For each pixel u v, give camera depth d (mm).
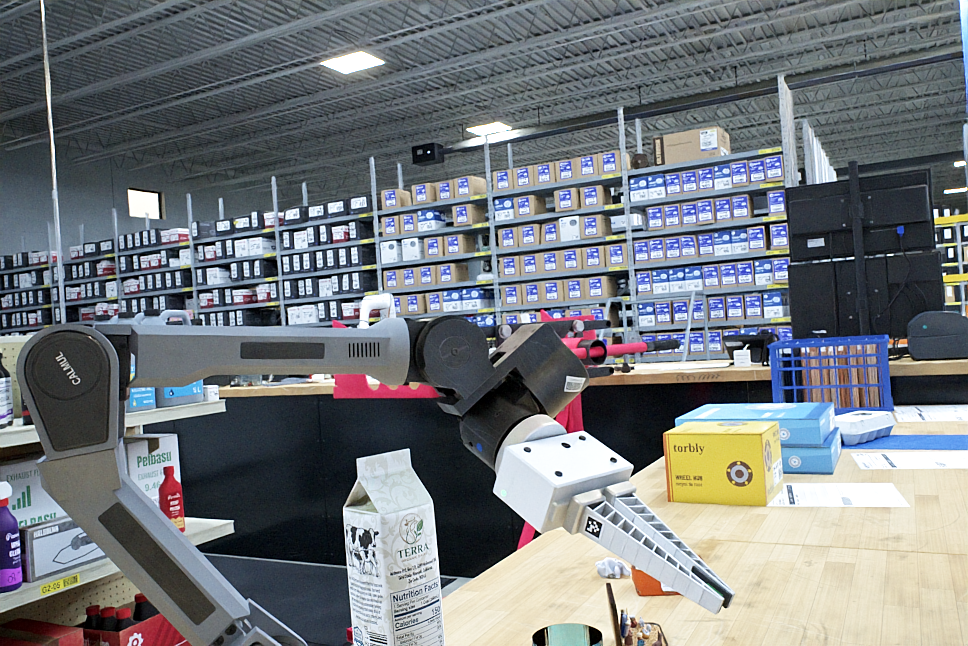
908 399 2951
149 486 2630
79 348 536
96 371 539
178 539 579
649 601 1094
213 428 4605
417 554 804
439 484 3906
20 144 12687
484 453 652
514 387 672
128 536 560
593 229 6124
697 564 546
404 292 7400
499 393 673
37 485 2297
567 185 6447
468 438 666
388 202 7007
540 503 583
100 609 2700
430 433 3922
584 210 6171
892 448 2098
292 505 4346
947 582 1087
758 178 5589
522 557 1346
